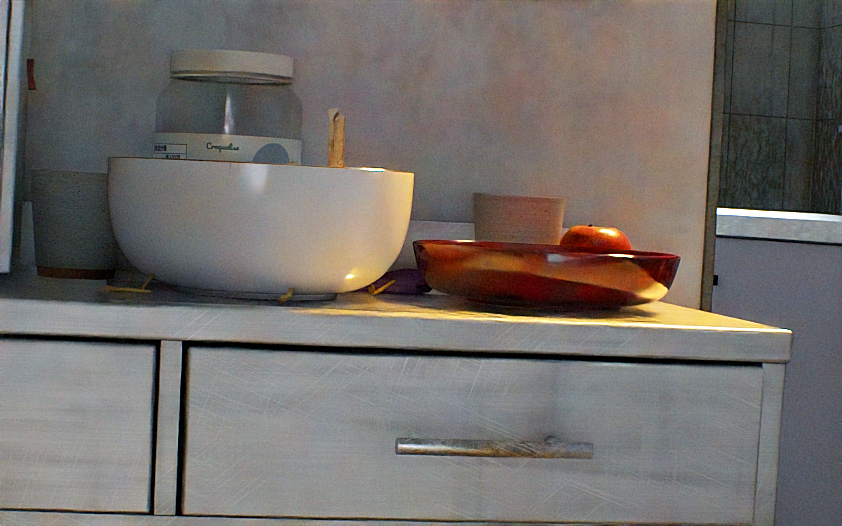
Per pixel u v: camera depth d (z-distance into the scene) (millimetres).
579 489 1279
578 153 1739
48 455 1207
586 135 1740
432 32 1705
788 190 5698
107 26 1648
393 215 1327
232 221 1264
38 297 1226
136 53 1654
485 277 1356
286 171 1262
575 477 1277
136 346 1215
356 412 1245
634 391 1282
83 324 1210
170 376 1235
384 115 1701
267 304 1273
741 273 2360
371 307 1302
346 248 1295
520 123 1727
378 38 1696
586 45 1734
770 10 5653
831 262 2267
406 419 1252
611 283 1352
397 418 1251
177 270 1297
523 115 1727
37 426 1205
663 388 1286
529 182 1732
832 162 5555
